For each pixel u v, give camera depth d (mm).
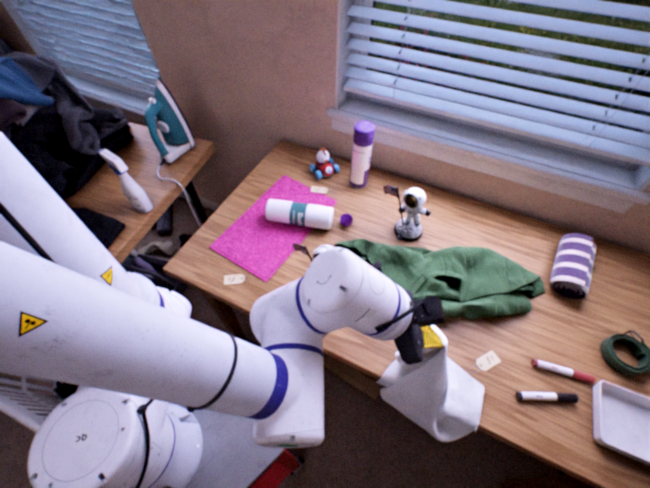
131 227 1131
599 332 872
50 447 503
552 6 741
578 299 929
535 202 1093
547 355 839
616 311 906
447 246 1042
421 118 1134
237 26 1119
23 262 244
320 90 1154
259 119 1390
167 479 649
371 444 1386
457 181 1171
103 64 1644
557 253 975
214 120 1526
